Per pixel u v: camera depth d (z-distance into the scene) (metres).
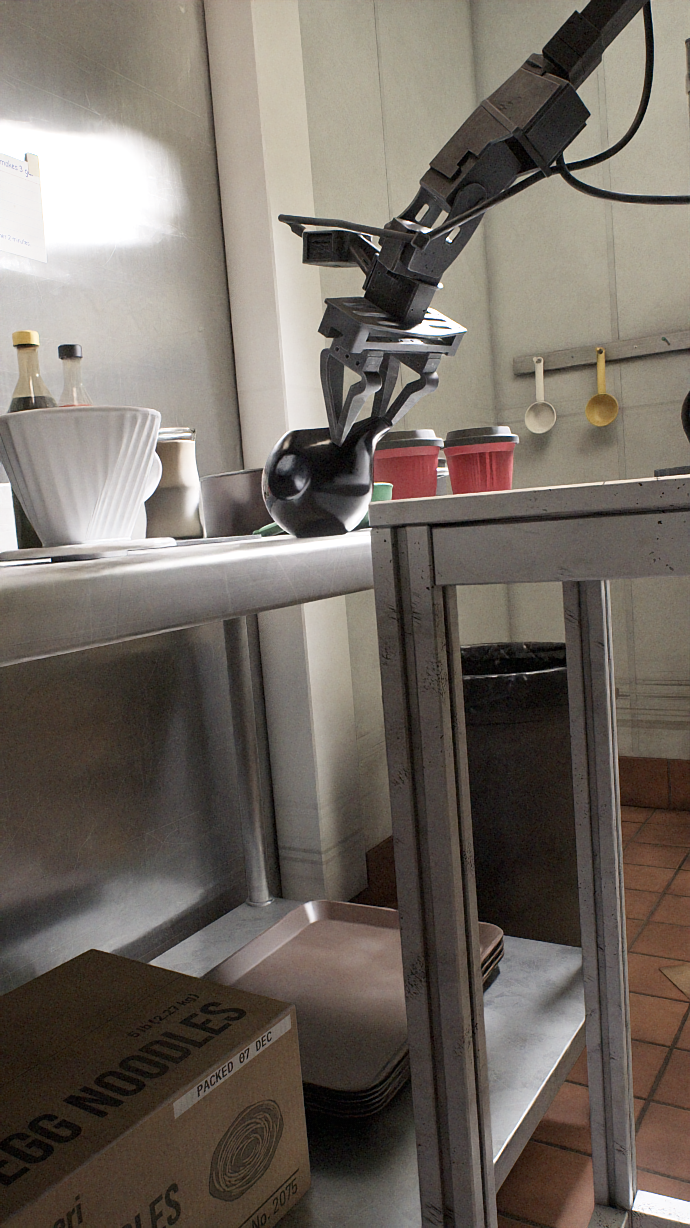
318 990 1.320
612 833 0.997
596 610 0.975
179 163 1.680
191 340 1.702
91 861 1.482
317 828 1.848
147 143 1.610
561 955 1.436
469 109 2.775
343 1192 0.963
